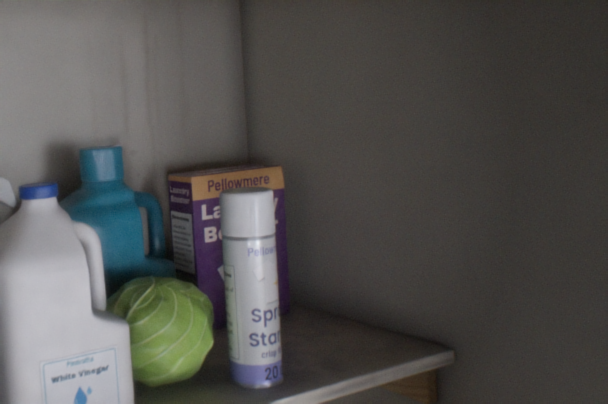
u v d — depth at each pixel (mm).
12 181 1212
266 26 1324
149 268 1119
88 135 1265
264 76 1341
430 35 1040
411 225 1099
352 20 1156
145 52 1304
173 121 1333
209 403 934
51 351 825
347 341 1117
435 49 1035
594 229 876
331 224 1236
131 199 1120
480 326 1018
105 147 1130
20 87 1211
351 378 979
